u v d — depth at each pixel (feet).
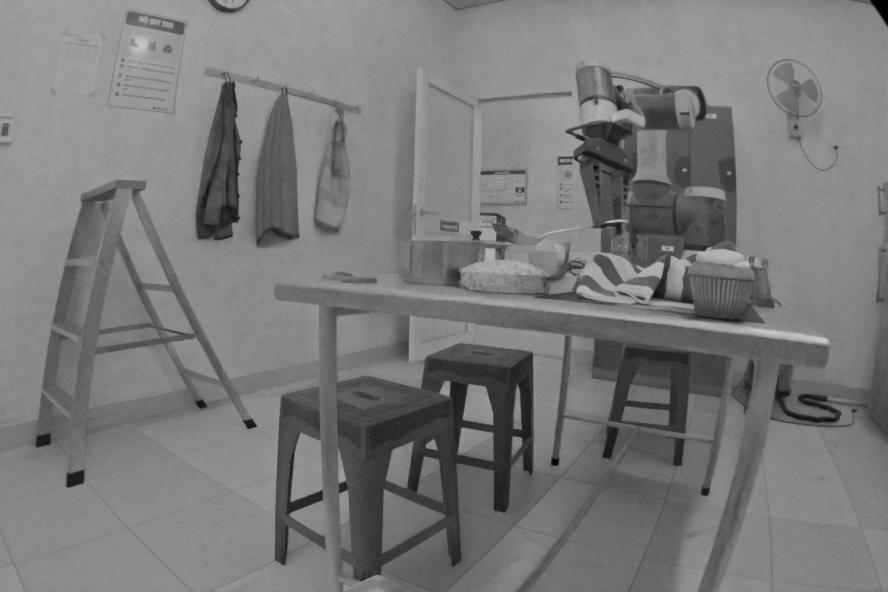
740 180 9.030
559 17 10.828
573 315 1.572
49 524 3.573
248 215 8.131
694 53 9.041
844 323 7.868
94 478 4.699
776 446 5.983
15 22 3.922
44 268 5.276
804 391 8.583
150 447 5.804
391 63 10.576
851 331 7.765
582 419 5.670
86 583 2.927
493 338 15.012
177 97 6.543
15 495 3.880
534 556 3.971
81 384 4.537
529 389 5.388
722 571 1.442
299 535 4.222
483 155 18.781
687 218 2.752
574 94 11.021
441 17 11.940
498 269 1.974
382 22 10.084
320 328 2.457
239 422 7.066
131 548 3.570
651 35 9.562
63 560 3.116
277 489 3.680
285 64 8.156
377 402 3.493
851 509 3.779
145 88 6.039
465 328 13.249
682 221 2.785
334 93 9.306
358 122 10.012
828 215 7.827
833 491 4.300
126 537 3.719
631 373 5.915
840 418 6.859
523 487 5.346
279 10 7.732
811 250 8.217
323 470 2.575
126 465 5.177
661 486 5.165
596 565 3.756
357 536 3.109
